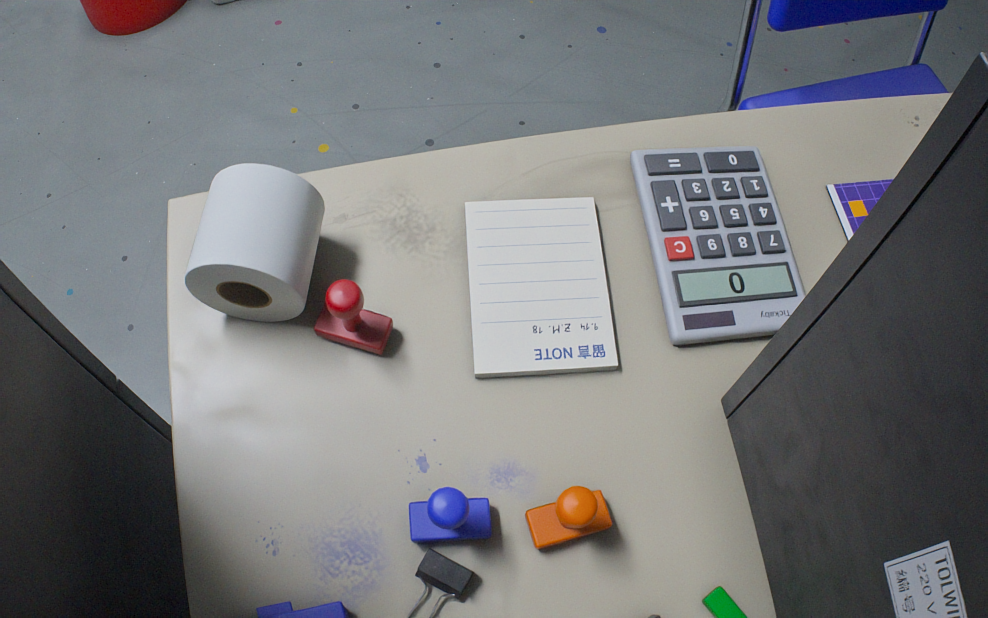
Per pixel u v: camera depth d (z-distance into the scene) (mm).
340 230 596
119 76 1658
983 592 241
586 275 572
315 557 480
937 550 275
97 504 487
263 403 529
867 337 327
